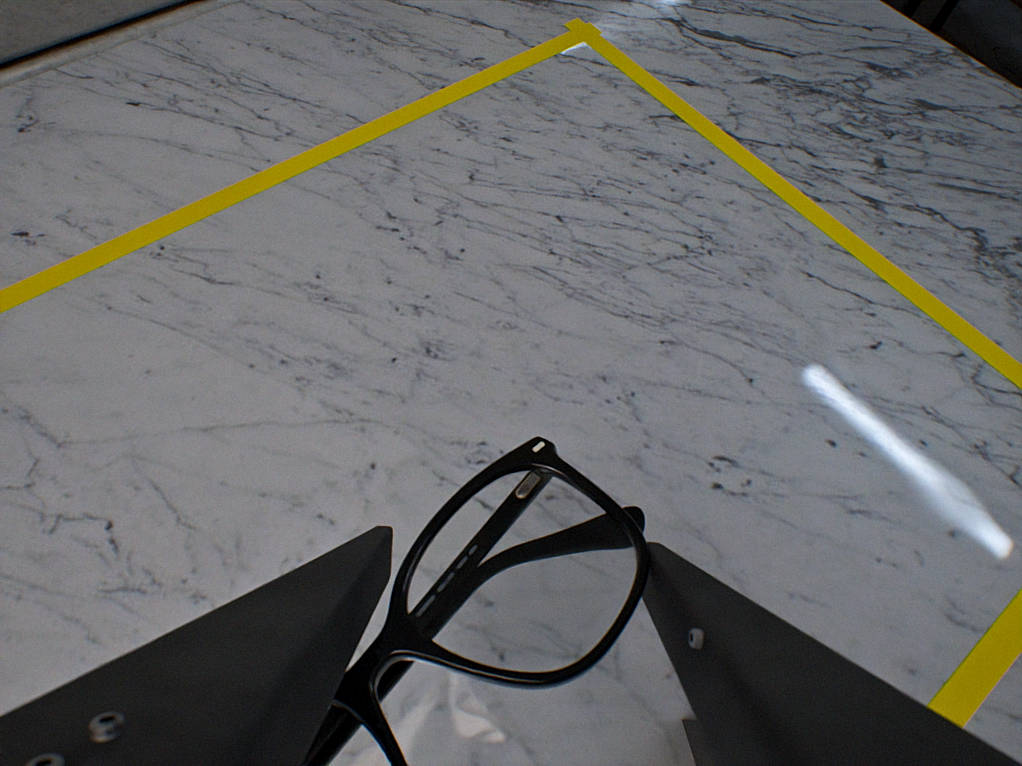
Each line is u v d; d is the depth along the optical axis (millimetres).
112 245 514
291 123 589
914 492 453
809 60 673
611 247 542
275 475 434
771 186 585
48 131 568
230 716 73
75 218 525
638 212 562
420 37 656
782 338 508
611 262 534
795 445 465
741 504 442
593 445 457
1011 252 564
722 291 526
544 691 381
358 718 120
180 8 756
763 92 645
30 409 446
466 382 475
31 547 404
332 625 104
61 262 504
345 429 452
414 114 603
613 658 392
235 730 71
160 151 564
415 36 657
